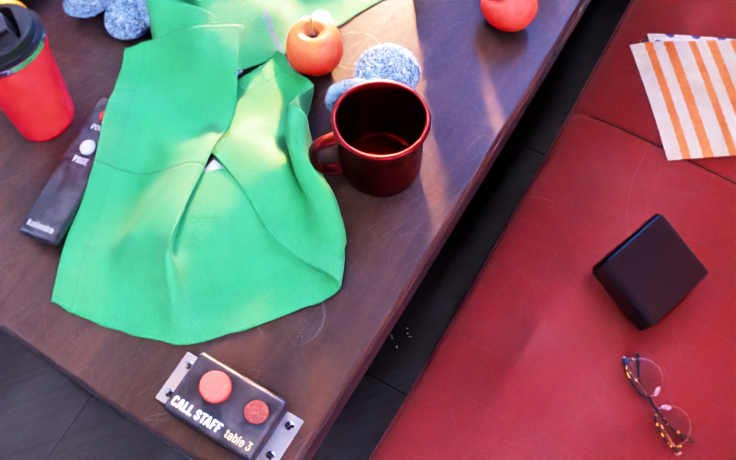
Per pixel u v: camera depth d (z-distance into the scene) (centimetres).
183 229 70.8
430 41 85.1
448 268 153.6
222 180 73.6
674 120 113.6
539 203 108.2
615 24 183.5
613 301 100.6
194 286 70.0
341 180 76.8
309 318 70.0
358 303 70.7
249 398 64.6
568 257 103.7
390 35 85.5
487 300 101.4
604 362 96.7
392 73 77.1
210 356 66.6
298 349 68.7
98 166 75.2
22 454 136.3
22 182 77.2
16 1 80.5
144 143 78.3
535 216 107.2
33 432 138.3
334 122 70.3
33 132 77.7
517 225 107.2
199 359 66.2
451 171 77.1
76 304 70.6
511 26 82.5
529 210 108.0
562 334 98.6
